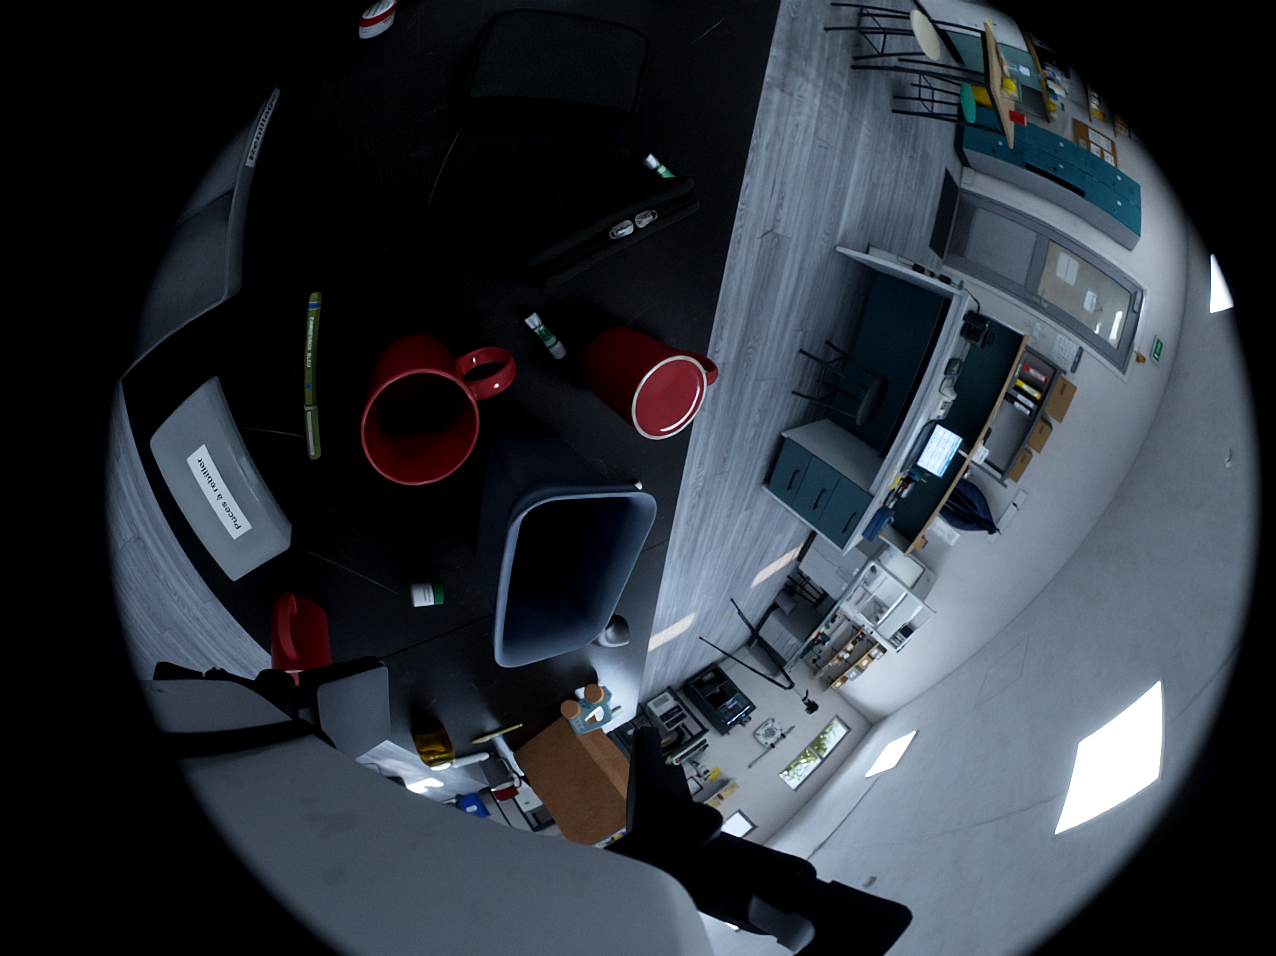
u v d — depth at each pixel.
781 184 1.078
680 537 2.192
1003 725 1.551
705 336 0.415
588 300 0.300
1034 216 1.412
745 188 1.018
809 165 1.069
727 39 0.151
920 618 3.748
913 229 1.807
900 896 0.802
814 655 5.343
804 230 1.308
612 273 0.296
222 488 0.115
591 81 0.137
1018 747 1.180
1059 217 1.197
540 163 0.189
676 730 4.083
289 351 0.143
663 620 2.816
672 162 0.247
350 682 0.065
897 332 1.891
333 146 0.070
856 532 1.932
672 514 0.599
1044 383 2.038
